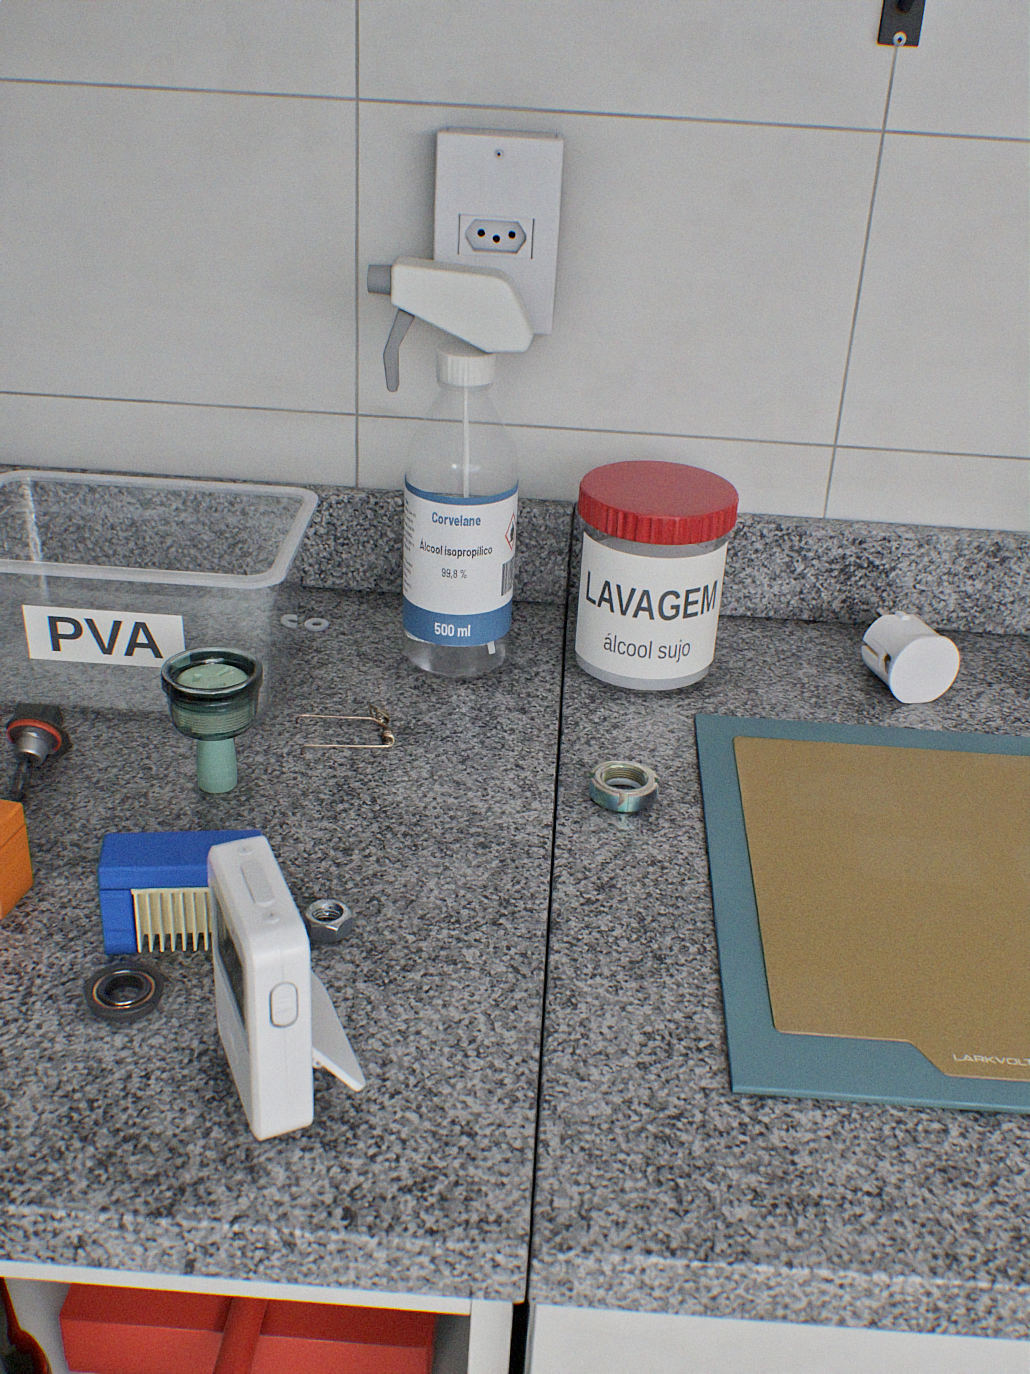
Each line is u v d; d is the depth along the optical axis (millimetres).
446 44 903
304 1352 941
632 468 948
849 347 975
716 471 1020
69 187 954
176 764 841
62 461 1042
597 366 990
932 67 894
